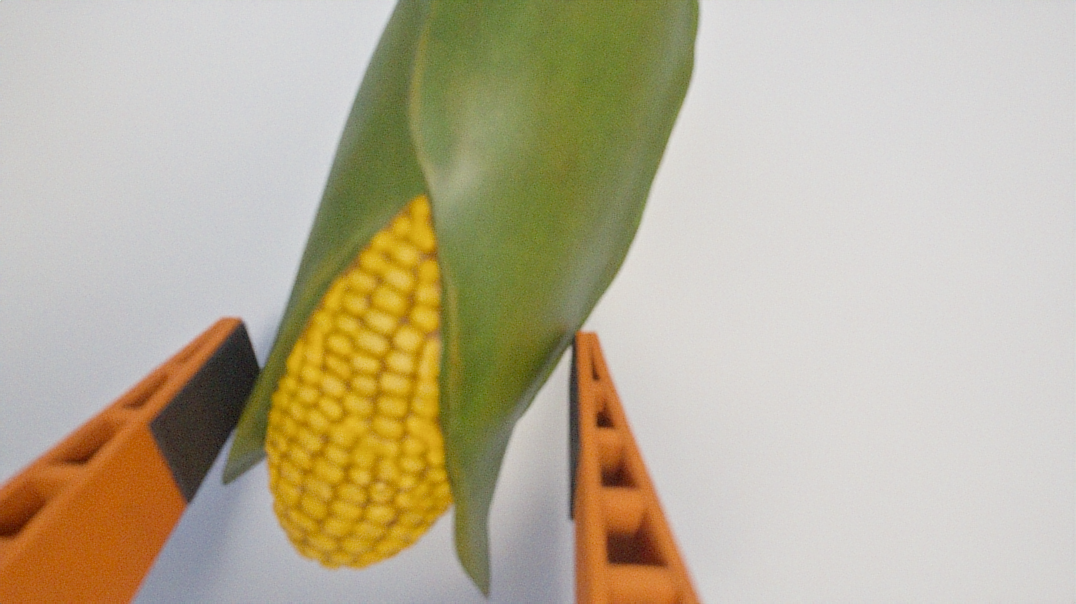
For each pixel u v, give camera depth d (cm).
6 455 14.5
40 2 14.5
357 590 14.6
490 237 8.7
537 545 14.7
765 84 14.8
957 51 14.8
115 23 14.6
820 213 14.8
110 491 8.0
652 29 9.6
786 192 14.8
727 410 14.8
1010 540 14.8
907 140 14.8
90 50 14.5
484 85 8.5
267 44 14.6
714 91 14.8
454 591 14.6
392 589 14.6
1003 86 14.9
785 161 14.8
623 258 11.2
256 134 14.6
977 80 14.9
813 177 14.8
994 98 14.9
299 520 10.0
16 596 6.6
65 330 14.5
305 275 9.6
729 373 14.8
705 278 14.8
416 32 9.2
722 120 14.8
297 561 14.6
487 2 8.6
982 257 14.9
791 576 14.8
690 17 10.6
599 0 9.0
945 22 14.8
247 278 14.6
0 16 14.5
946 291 14.8
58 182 14.5
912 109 14.8
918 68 14.8
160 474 9.1
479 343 9.1
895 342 14.8
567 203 9.2
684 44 10.5
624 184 10.1
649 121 10.1
